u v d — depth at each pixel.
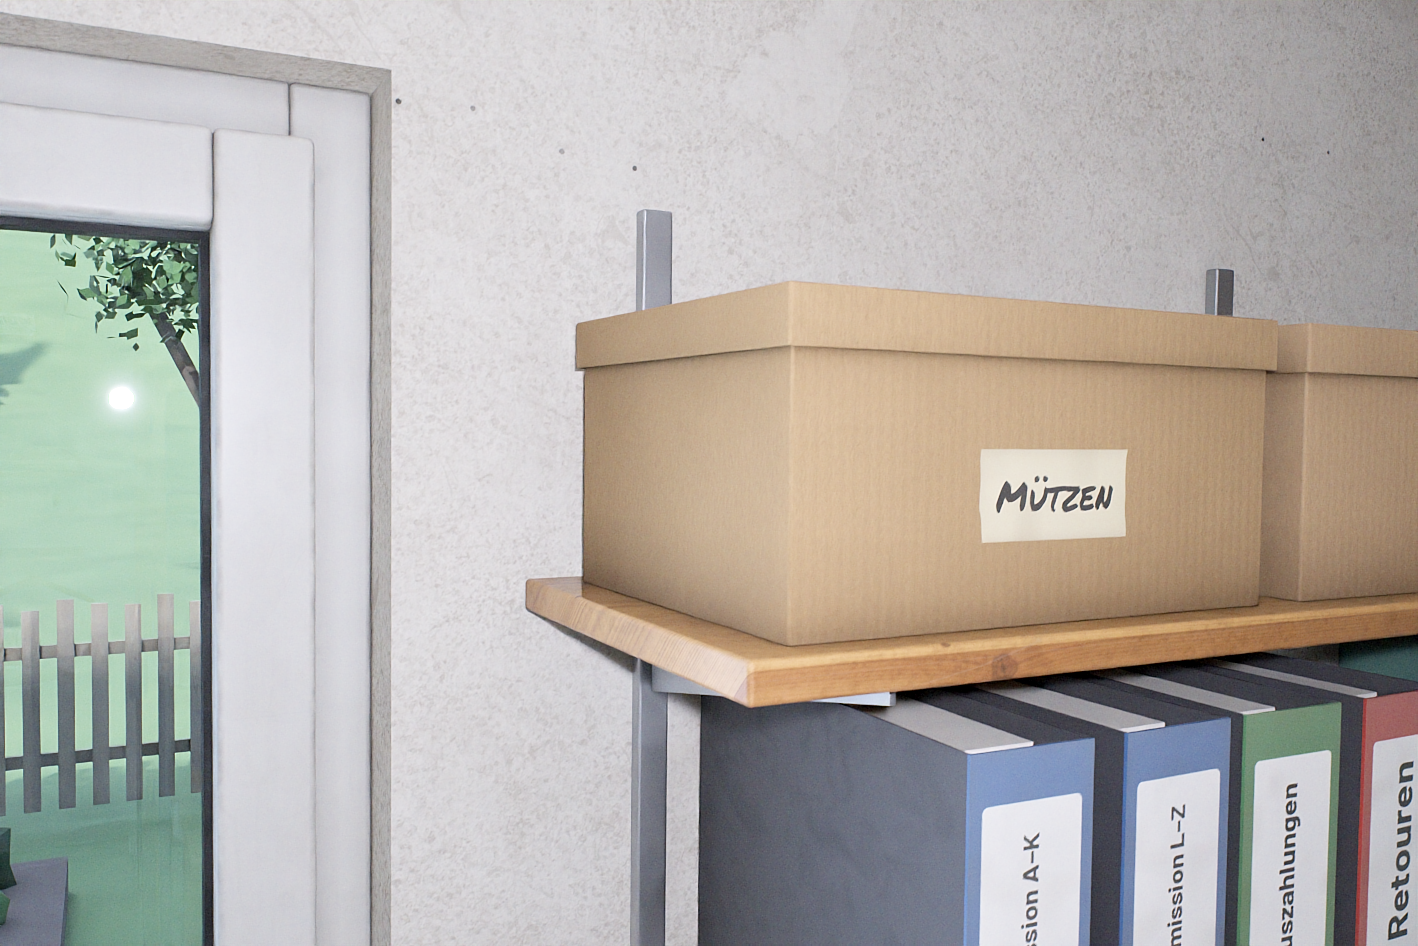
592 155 0.777
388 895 0.745
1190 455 0.638
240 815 0.727
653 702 0.798
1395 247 1.156
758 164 0.833
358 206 0.764
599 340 0.699
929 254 0.904
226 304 0.711
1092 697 0.704
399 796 0.737
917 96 0.892
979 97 0.919
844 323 0.525
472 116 0.740
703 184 0.815
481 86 0.742
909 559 0.553
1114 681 0.711
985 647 0.547
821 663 0.506
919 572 0.556
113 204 0.681
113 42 0.672
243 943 0.730
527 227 0.759
